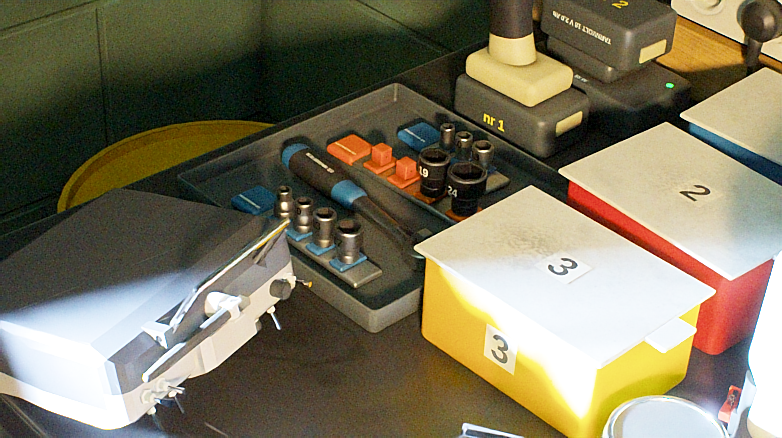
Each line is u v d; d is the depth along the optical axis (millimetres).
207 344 979
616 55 1338
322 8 1880
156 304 974
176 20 1891
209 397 1052
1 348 990
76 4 1771
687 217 1117
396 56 1803
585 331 998
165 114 1953
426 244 1073
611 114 1358
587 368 986
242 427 1028
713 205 1132
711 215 1121
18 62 1752
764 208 1132
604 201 1142
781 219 1120
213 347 981
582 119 1346
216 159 1271
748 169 1177
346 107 1360
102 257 1038
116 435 1016
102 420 958
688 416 977
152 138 1875
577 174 1160
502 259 1062
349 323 1128
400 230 1199
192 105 1979
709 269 1077
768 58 1365
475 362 1077
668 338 996
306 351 1099
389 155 1288
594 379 989
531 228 1096
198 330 960
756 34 1310
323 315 1135
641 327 1004
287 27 1954
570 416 1019
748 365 1108
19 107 1784
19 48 1744
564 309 1017
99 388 942
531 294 1029
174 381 975
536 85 1310
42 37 1759
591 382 991
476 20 1669
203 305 987
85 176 1799
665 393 1077
